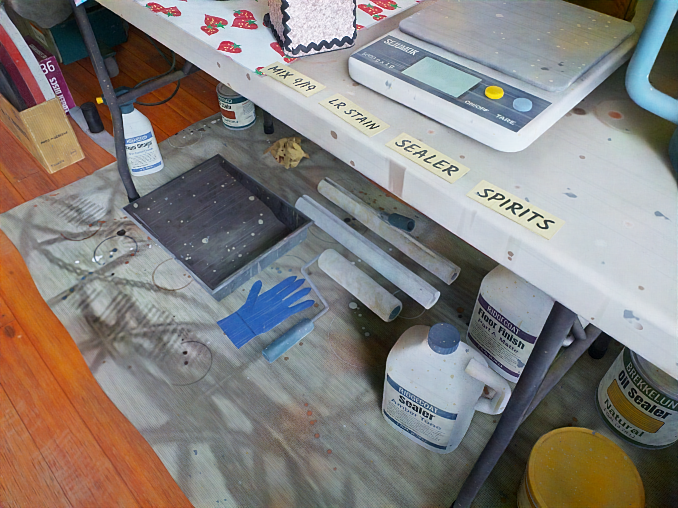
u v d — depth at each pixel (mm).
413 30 517
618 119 476
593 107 489
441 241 1391
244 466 1017
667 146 450
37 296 1296
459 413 894
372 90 513
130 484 1000
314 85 518
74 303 1277
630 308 350
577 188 417
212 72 604
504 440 751
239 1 645
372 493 982
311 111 502
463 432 989
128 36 2161
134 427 1074
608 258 370
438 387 881
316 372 1147
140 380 1138
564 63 473
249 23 606
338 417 1078
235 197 1455
